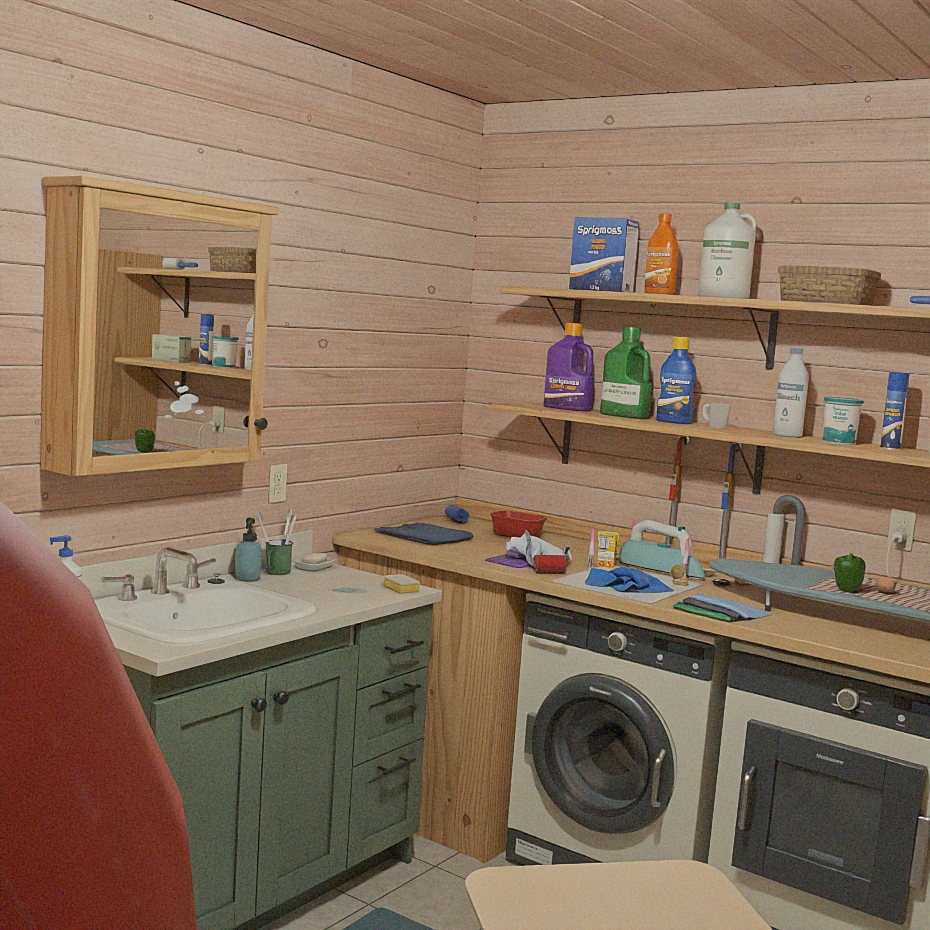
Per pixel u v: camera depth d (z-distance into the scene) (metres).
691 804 3.055
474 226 4.069
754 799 2.911
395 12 2.878
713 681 3.015
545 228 3.909
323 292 3.485
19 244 2.635
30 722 0.063
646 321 3.707
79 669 0.067
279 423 3.407
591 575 3.239
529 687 3.342
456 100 3.888
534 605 3.308
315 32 3.151
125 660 2.518
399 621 3.162
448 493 4.160
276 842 2.867
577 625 3.226
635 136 3.686
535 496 4.005
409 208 3.763
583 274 3.642
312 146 3.362
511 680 3.408
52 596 0.066
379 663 3.113
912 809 2.676
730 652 2.958
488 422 4.103
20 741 0.063
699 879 1.878
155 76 2.878
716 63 3.169
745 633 2.851
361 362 3.672
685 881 1.868
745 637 2.852
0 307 2.618
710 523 3.621
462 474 4.187
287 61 3.236
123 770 0.070
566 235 3.862
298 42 3.263
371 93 3.538
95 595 2.923
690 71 3.291
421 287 3.870
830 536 3.395
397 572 3.557
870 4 2.505
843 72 3.179
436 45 3.210
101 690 0.069
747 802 2.878
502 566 3.354
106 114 2.777
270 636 2.726
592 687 3.158
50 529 2.808
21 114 2.594
